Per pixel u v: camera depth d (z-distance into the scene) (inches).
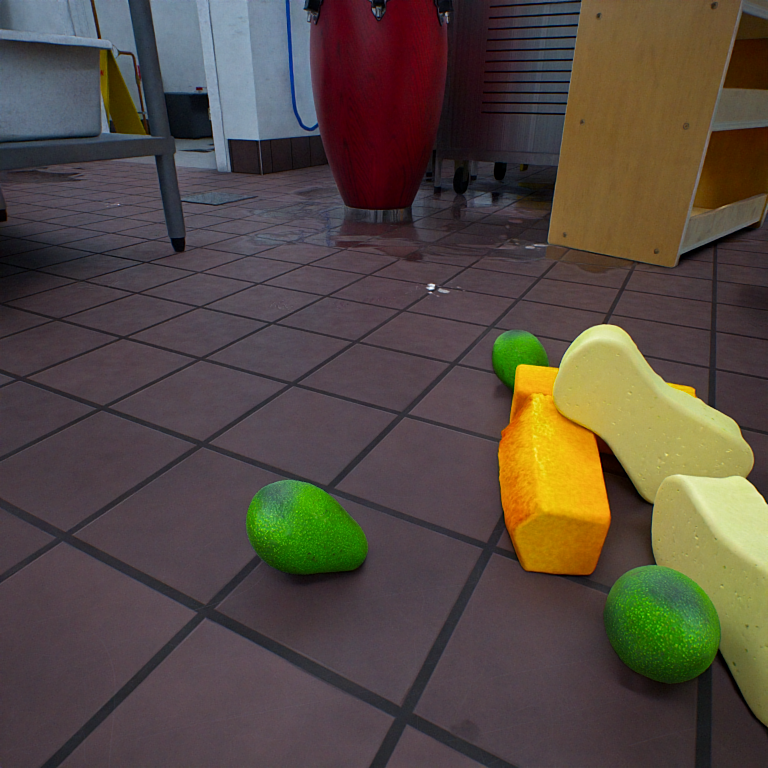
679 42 42.33
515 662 14.34
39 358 30.62
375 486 20.77
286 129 106.11
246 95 97.80
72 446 22.98
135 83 177.82
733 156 62.29
